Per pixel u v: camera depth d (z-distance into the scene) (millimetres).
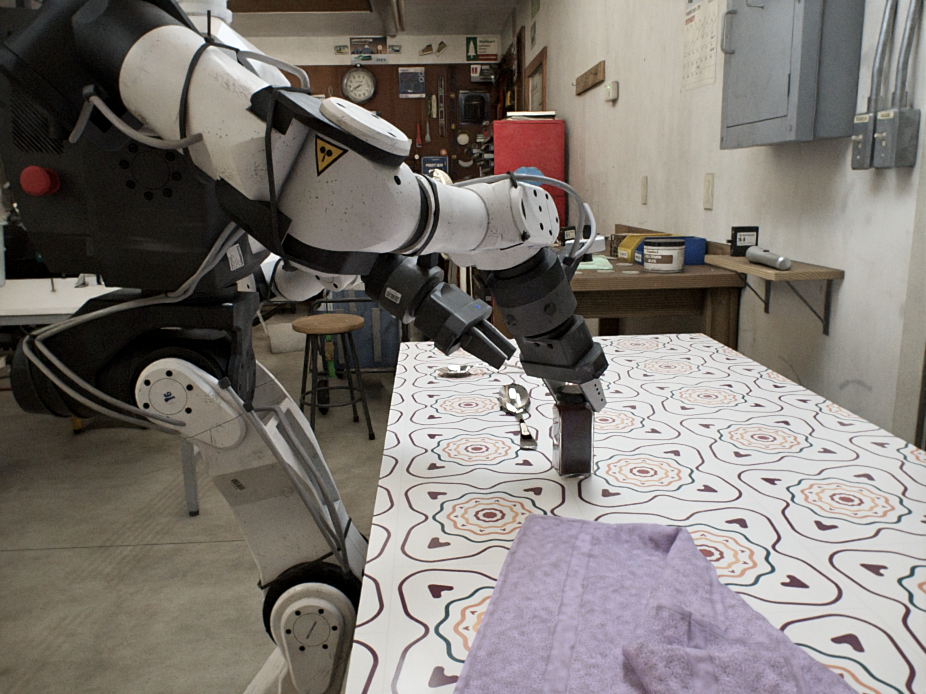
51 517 2577
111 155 760
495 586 652
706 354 1528
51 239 804
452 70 7517
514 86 6383
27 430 3541
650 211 2773
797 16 1412
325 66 7438
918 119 1257
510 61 6601
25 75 587
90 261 821
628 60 2996
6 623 1940
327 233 566
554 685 521
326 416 3665
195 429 863
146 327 858
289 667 925
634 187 2971
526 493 858
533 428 1087
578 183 4027
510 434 1063
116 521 2536
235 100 543
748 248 1807
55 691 1669
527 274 785
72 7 599
